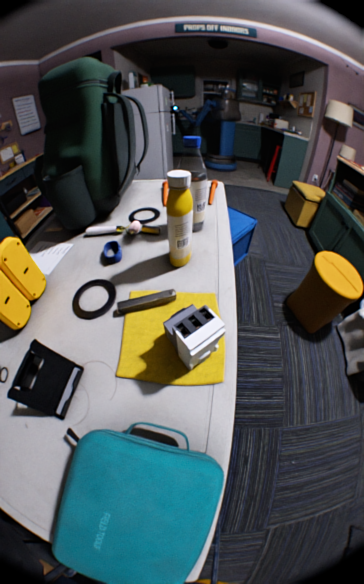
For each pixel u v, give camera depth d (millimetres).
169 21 595
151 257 376
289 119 2048
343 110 844
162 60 2016
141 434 186
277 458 583
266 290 1214
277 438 651
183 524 76
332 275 764
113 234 437
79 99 239
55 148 314
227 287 320
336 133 1183
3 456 135
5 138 1187
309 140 1682
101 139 333
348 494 280
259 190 2298
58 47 688
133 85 1459
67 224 404
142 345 261
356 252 875
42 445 163
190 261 364
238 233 1094
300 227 1711
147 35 787
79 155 327
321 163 1709
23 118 1270
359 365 686
